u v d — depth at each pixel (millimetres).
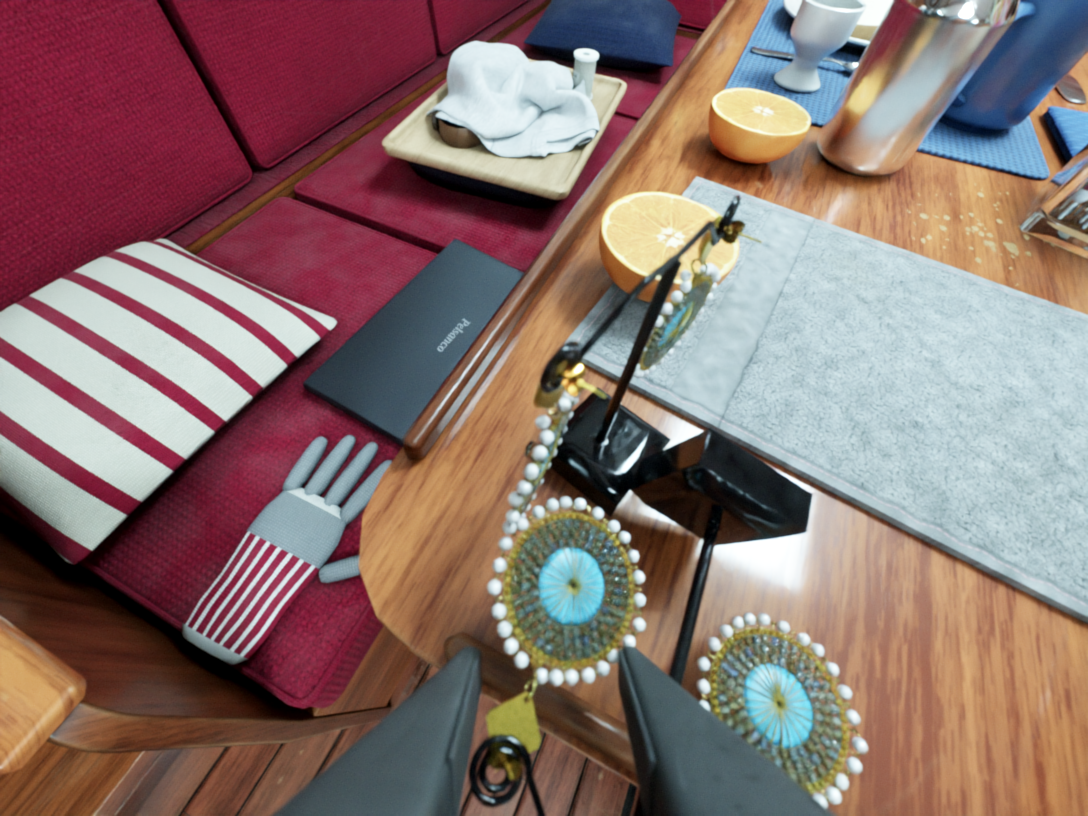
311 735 459
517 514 119
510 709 112
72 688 230
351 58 855
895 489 193
